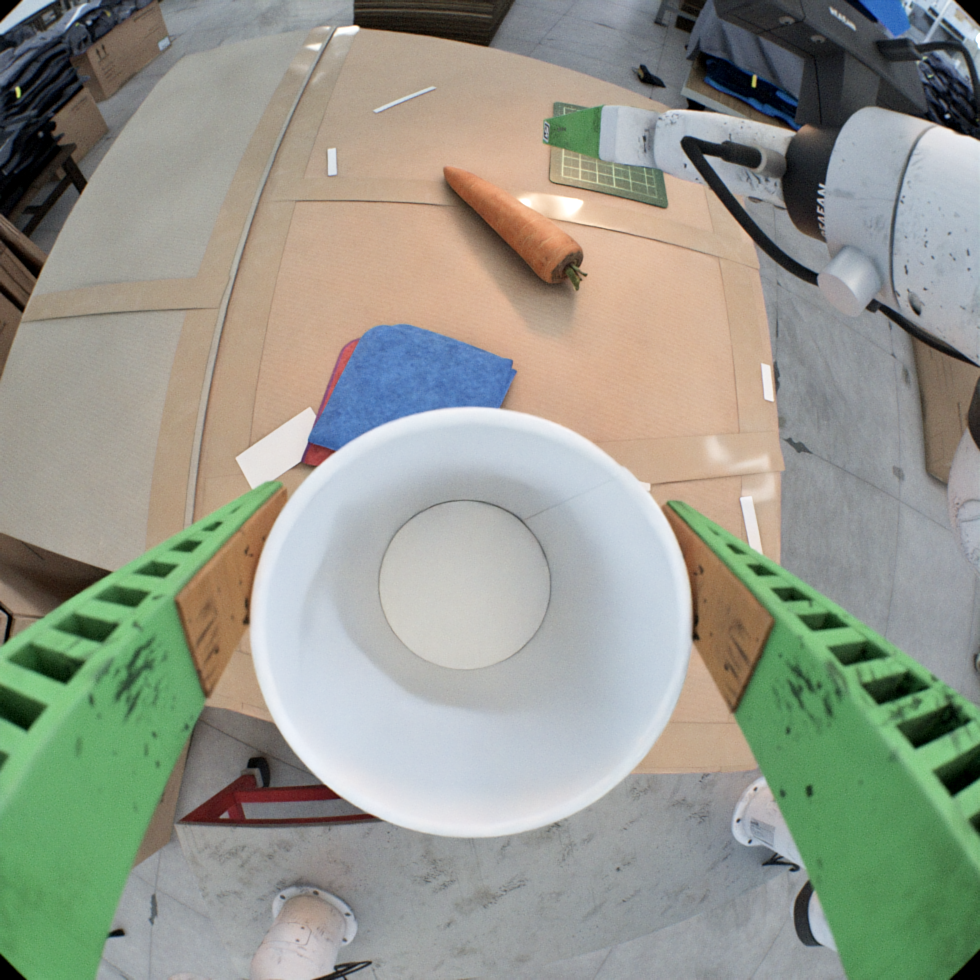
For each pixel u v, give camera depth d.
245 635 0.426
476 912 0.518
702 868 0.551
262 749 0.890
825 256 1.404
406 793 0.085
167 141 0.586
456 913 0.515
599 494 0.096
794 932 0.813
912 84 0.097
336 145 0.595
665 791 0.583
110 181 0.559
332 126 0.608
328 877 0.514
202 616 0.063
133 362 0.480
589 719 0.101
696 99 1.400
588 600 0.130
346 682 0.108
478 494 0.154
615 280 0.562
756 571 0.077
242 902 0.483
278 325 0.510
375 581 0.158
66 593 0.544
